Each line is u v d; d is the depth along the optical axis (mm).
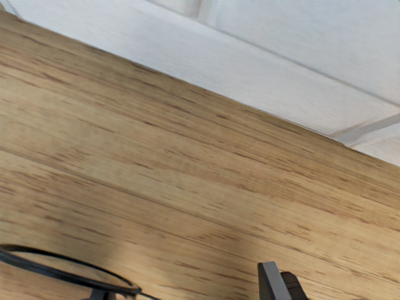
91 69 221
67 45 220
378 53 132
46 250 202
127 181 218
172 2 144
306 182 238
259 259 228
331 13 119
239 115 235
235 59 175
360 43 130
